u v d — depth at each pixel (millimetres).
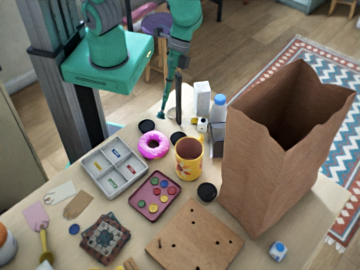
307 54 2871
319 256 1713
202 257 818
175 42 913
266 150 664
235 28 3171
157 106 1205
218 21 3249
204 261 811
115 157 1048
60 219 910
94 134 1695
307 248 851
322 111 797
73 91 1415
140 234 880
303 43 2981
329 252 1726
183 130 1126
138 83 2641
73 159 1699
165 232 862
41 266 723
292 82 832
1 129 1469
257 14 3342
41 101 2510
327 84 740
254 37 3066
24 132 1570
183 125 1140
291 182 783
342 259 1702
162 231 864
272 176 673
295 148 620
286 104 892
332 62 2792
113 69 1253
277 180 673
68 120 1477
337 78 2651
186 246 836
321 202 939
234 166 790
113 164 1006
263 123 868
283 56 2854
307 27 3174
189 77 2687
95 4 1107
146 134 1064
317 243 860
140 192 961
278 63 2789
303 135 870
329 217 908
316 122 824
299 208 927
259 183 723
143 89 2593
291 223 898
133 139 1101
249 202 811
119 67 1261
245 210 867
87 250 836
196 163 933
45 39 1203
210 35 3094
